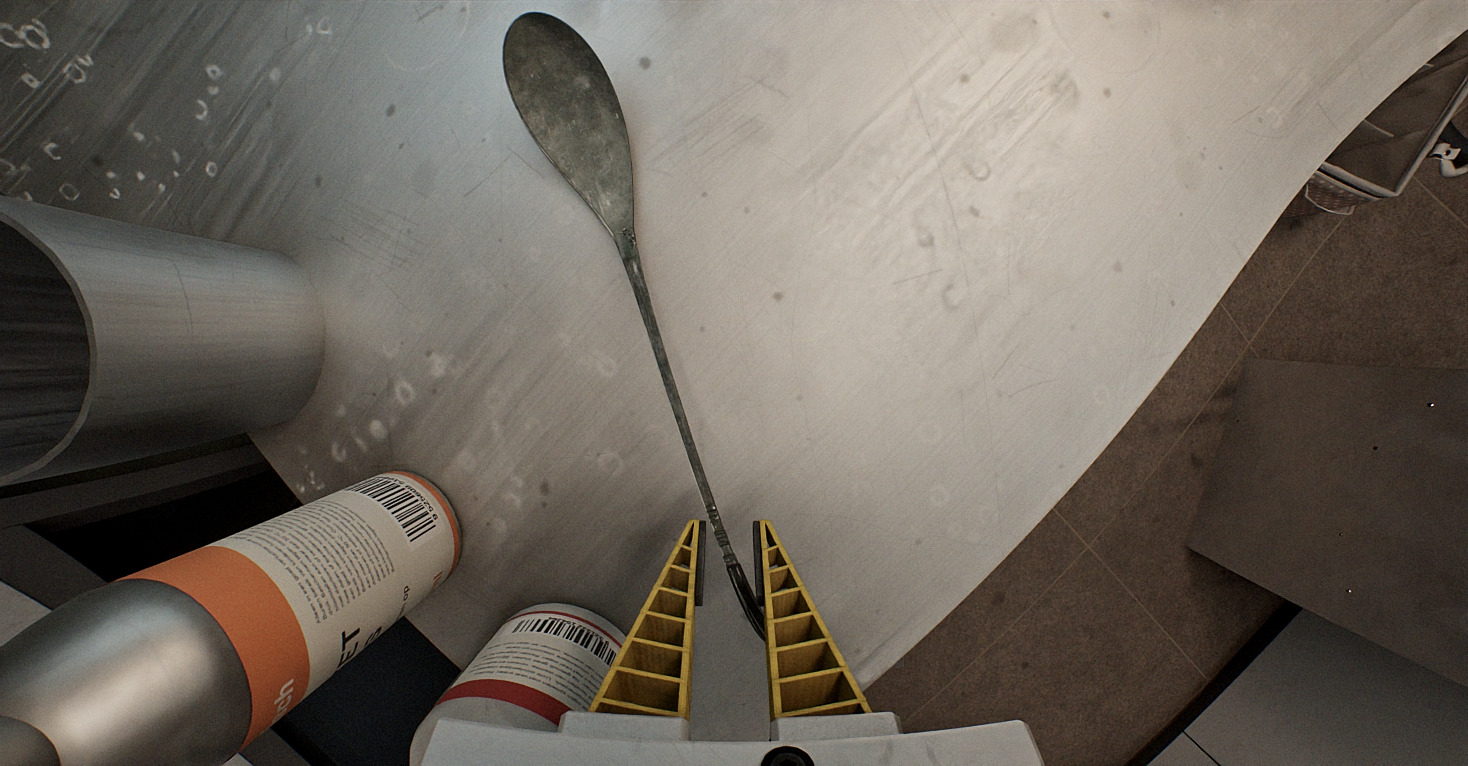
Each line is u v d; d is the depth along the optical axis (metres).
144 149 0.214
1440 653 0.642
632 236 0.204
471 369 0.220
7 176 0.216
